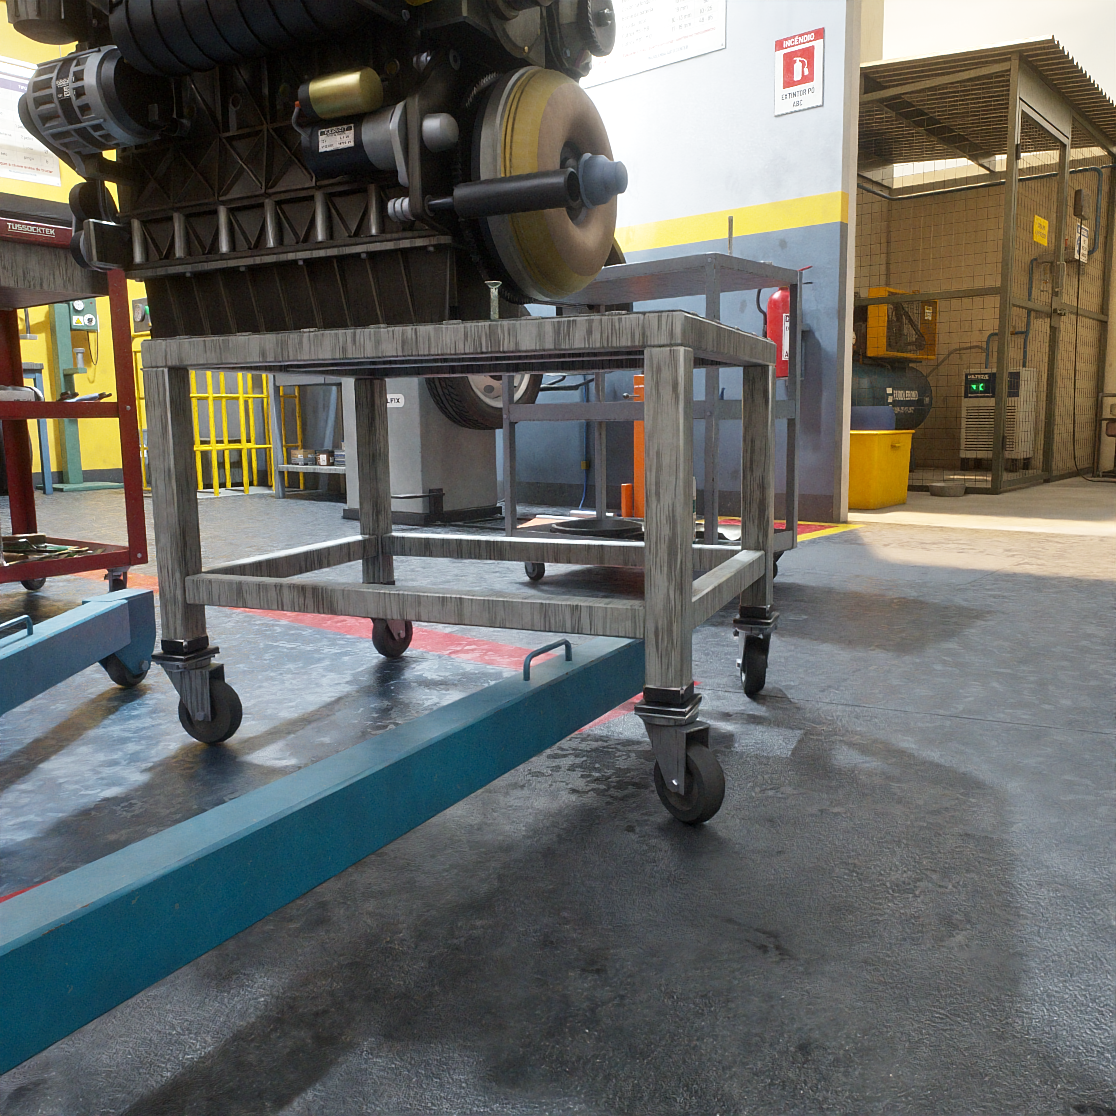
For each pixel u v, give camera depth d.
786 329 4.035
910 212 7.996
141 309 5.894
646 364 1.082
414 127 1.171
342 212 1.328
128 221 1.497
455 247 1.276
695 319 1.106
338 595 1.290
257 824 0.749
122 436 2.373
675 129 4.432
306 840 0.793
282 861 0.771
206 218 1.440
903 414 7.118
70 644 1.479
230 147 1.388
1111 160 6.928
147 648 1.761
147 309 5.821
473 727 0.995
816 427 4.161
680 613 1.107
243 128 1.397
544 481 5.192
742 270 2.378
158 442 1.367
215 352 1.307
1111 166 6.987
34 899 0.634
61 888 0.649
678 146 4.432
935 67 5.531
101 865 0.681
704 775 1.094
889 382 6.871
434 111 1.196
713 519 2.363
